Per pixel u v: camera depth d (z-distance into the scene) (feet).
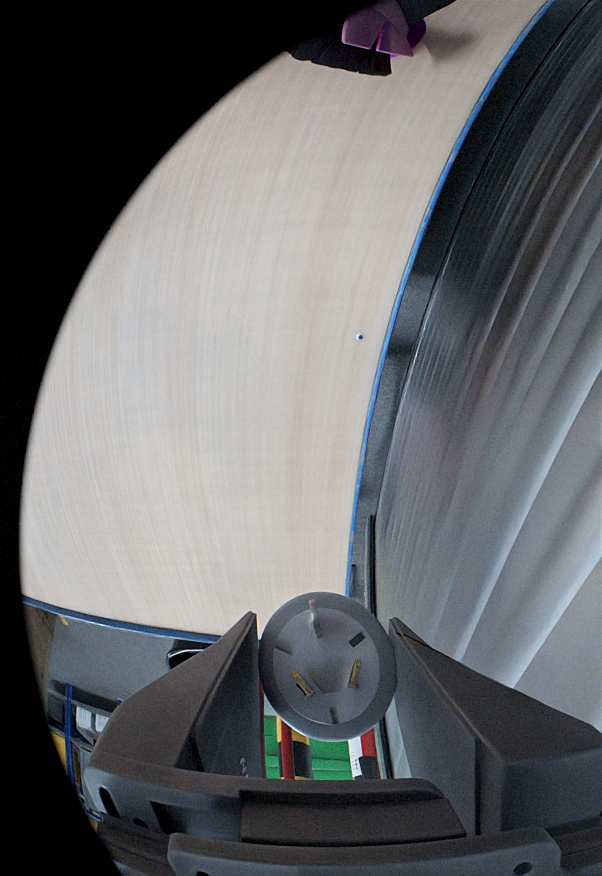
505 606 1.052
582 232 0.888
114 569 0.738
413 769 0.346
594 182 0.867
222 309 0.516
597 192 0.852
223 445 0.700
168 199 0.293
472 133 2.173
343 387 0.734
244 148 0.320
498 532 1.124
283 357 0.639
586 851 0.183
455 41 0.326
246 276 0.499
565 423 0.877
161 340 0.481
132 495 0.648
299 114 0.327
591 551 0.763
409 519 2.377
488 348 1.382
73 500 0.535
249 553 0.919
